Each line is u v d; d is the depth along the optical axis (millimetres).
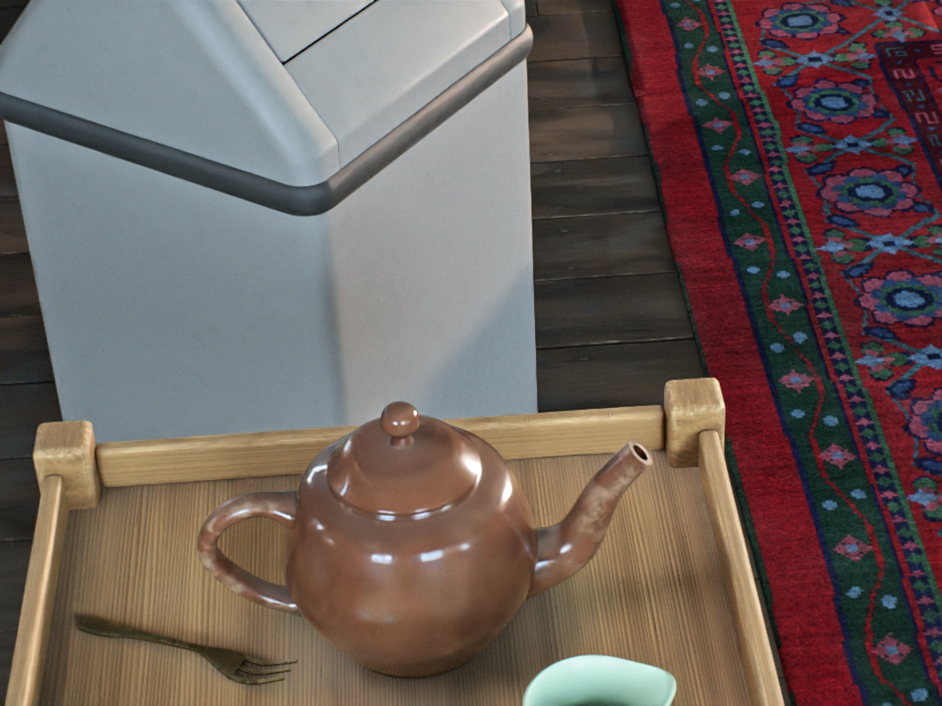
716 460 1280
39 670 1184
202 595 1247
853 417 2507
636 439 1330
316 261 1832
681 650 1193
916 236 2813
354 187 1822
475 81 1939
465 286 2049
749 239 2826
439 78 1898
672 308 2719
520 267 2132
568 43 3314
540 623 1216
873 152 2991
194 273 1922
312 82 1795
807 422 2503
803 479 2419
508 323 2146
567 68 3250
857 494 2394
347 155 1810
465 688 1176
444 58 1899
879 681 2156
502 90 1998
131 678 1194
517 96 2025
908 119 3062
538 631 1210
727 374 2586
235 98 1772
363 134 1821
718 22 3331
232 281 1898
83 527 1302
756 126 3066
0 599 2326
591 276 2787
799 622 2231
